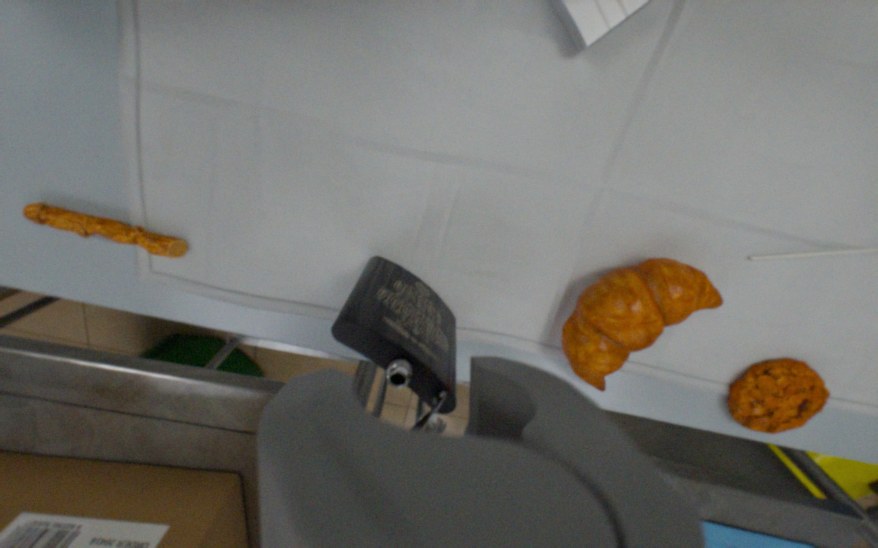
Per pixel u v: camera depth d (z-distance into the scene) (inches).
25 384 13.96
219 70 9.92
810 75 9.79
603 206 11.15
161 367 14.09
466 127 10.37
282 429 3.38
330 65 9.84
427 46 9.65
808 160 10.59
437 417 7.66
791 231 11.37
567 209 11.20
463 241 11.62
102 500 13.91
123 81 10.04
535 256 11.77
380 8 9.35
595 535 2.28
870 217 11.18
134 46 9.73
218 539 14.31
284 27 9.53
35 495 13.79
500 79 9.91
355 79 9.96
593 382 12.44
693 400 13.86
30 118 10.45
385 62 9.80
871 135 10.32
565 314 12.54
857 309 12.33
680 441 18.77
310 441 3.18
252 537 17.10
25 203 11.37
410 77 9.92
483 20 9.42
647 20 9.38
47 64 9.94
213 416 14.44
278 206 11.27
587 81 9.91
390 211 11.29
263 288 12.31
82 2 9.41
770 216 11.20
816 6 9.22
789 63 9.69
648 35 9.50
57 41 9.74
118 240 11.13
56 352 13.73
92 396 14.14
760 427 13.22
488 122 10.32
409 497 2.56
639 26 9.43
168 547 12.79
